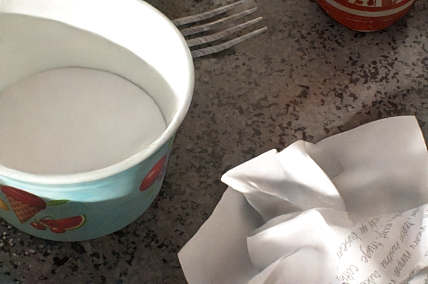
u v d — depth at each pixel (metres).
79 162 0.388
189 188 0.402
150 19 0.385
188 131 0.419
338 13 0.454
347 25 0.456
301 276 0.343
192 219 0.393
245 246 0.377
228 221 0.377
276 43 0.451
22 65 0.408
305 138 0.420
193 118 0.423
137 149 0.393
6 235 0.385
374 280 0.330
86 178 0.334
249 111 0.427
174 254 0.384
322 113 0.429
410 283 0.351
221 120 0.424
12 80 0.410
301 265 0.343
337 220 0.340
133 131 0.398
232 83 0.436
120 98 0.408
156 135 0.397
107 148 0.392
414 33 0.460
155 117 0.403
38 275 0.375
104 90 0.410
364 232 0.337
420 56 0.451
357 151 0.403
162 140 0.345
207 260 0.367
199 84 0.435
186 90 0.359
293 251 0.354
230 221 0.378
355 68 0.445
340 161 0.404
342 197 0.395
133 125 0.400
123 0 0.387
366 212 0.393
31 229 0.379
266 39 0.453
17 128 0.396
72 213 0.362
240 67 0.442
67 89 0.409
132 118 0.402
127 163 0.339
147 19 0.386
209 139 0.417
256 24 0.458
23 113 0.400
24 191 0.349
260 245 0.351
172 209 0.396
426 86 0.441
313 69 0.443
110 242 0.385
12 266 0.377
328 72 0.443
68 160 0.388
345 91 0.437
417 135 0.402
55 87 0.409
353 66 0.446
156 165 0.366
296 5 0.467
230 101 0.430
